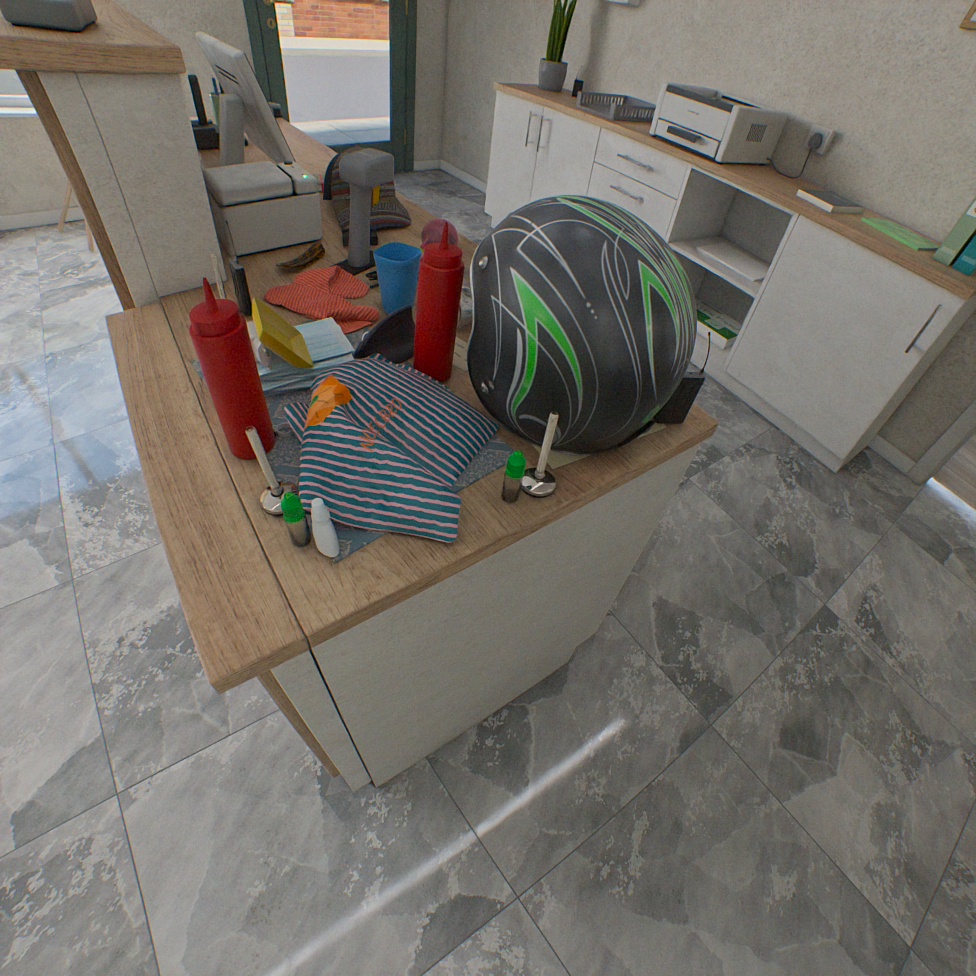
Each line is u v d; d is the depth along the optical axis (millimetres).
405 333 710
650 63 2114
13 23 533
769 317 1791
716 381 2166
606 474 620
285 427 601
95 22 644
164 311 747
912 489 1873
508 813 990
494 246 523
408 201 1162
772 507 1690
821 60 1606
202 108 1284
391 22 2851
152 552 1272
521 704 1152
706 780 1073
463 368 724
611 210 498
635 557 948
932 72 1397
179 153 655
